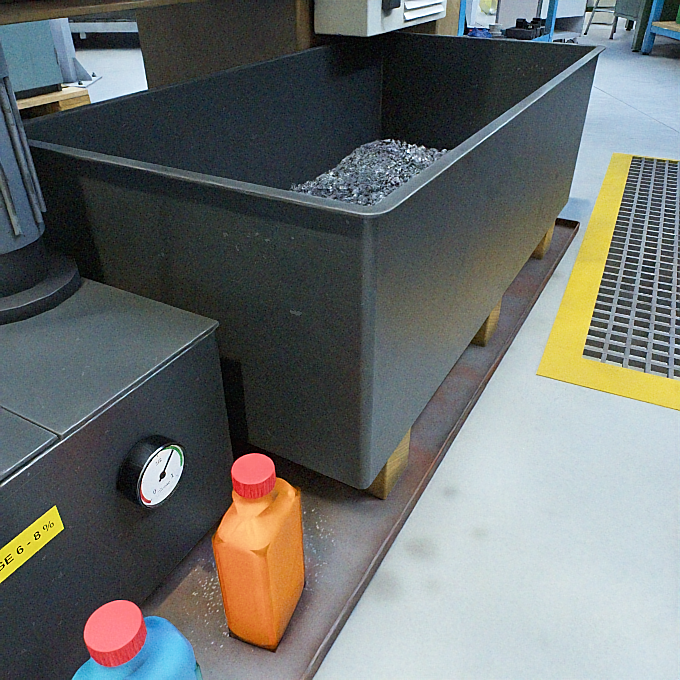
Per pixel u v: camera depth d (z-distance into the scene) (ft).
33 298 2.213
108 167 2.235
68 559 1.845
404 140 5.033
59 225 2.558
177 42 4.992
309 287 2.029
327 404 2.265
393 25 4.609
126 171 2.197
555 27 14.131
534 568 2.502
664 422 3.251
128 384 1.880
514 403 3.389
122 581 2.104
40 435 1.683
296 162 4.512
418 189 1.916
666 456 3.039
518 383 3.541
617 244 5.055
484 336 3.782
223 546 1.929
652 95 9.956
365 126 5.306
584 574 2.478
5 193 2.049
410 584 2.443
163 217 2.217
